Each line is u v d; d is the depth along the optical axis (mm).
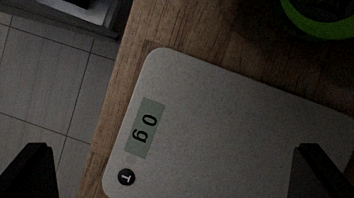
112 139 383
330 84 349
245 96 343
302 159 111
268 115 342
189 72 348
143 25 369
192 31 363
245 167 349
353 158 352
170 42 366
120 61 375
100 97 1317
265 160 346
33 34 1333
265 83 357
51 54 1328
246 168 349
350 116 349
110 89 379
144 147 360
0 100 1370
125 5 1277
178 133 355
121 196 368
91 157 388
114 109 380
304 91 353
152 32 368
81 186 392
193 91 349
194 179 356
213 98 347
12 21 1339
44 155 112
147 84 355
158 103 354
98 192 390
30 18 710
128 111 359
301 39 349
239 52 358
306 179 108
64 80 1330
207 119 350
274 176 346
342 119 333
